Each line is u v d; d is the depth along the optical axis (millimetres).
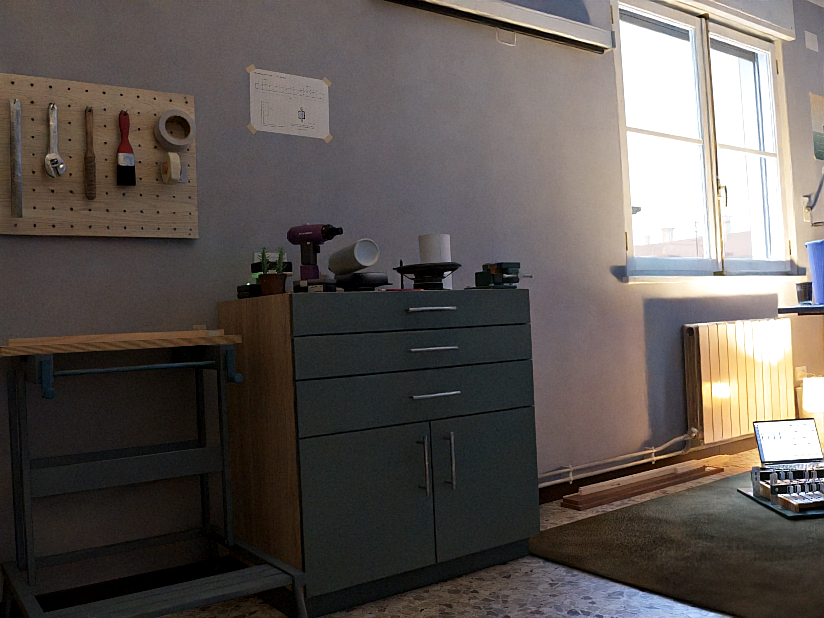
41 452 2099
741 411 3866
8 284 2070
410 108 2892
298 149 2610
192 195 2360
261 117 2534
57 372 1777
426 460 2152
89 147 2156
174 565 2299
